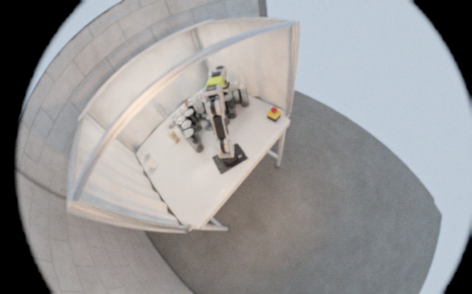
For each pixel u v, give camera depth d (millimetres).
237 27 563
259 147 838
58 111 280
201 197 753
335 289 974
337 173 1548
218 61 943
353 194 1406
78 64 264
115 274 566
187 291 1099
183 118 800
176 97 1064
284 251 1284
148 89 203
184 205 744
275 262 1246
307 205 1454
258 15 1131
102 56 403
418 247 776
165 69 814
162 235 1481
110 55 454
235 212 1526
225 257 1325
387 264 900
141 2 310
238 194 1608
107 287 392
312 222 1368
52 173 345
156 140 993
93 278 338
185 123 778
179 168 849
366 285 874
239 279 1202
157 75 784
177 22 670
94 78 451
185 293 1044
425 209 969
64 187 489
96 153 166
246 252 1329
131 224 345
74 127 471
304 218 1400
